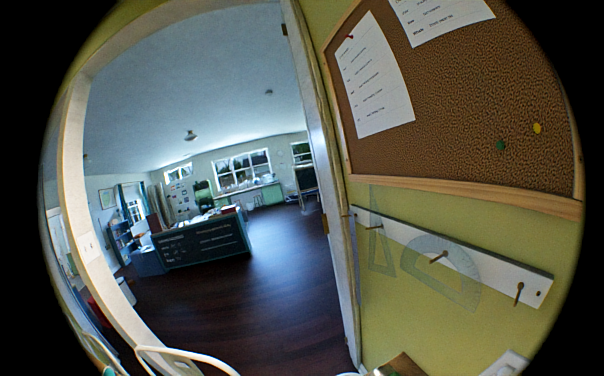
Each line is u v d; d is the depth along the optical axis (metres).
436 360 0.165
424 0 0.065
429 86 0.136
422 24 0.093
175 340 0.854
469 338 0.111
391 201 0.278
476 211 0.128
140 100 1.101
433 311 0.199
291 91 2.631
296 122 5.011
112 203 2.477
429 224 0.204
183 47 0.793
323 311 1.282
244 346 0.948
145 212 4.182
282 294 1.597
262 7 0.702
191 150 4.522
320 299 1.442
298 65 0.451
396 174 0.239
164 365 0.309
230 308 1.417
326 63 0.311
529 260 0.054
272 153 6.454
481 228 0.123
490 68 0.057
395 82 0.179
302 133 6.703
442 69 0.109
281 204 6.033
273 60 1.566
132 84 0.770
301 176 4.613
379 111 0.230
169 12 0.194
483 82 0.073
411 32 0.114
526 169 0.058
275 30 1.041
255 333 1.095
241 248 2.536
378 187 0.305
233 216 2.440
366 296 0.454
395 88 0.184
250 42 1.125
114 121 1.027
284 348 0.936
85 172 1.267
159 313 1.165
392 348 0.333
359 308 0.529
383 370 0.186
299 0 0.300
